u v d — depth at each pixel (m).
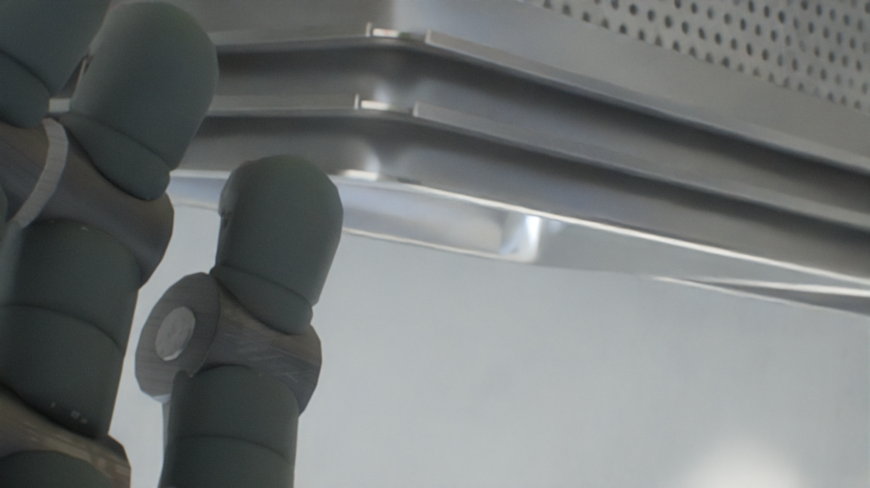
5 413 0.174
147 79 0.197
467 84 0.491
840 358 1.160
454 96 0.487
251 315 0.205
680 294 1.036
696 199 0.566
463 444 0.914
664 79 0.551
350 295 0.852
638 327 1.010
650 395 1.022
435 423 0.898
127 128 0.196
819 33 0.615
